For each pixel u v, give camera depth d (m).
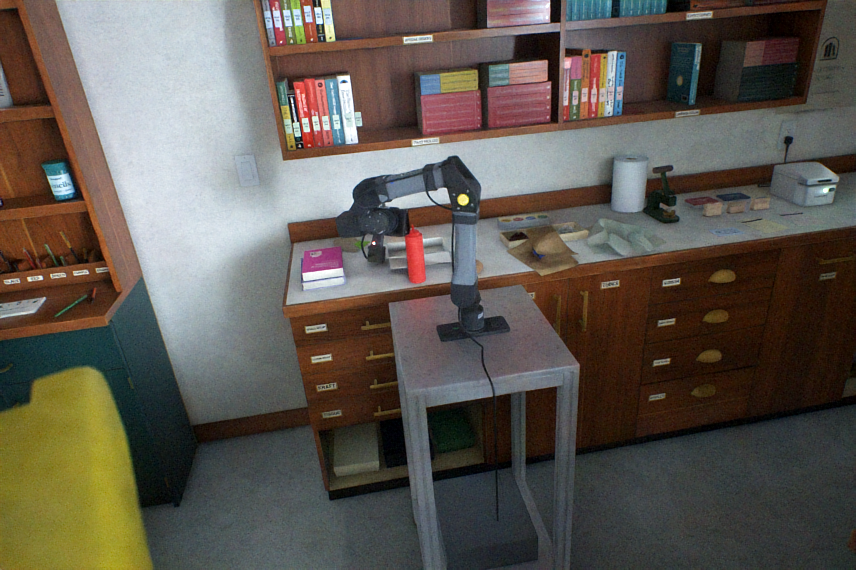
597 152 2.313
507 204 2.319
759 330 2.123
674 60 2.152
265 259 2.262
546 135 2.247
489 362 1.374
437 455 2.216
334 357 1.859
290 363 2.478
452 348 1.444
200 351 2.380
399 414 2.000
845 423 2.381
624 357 2.067
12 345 1.821
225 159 2.077
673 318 2.031
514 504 1.804
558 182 2.339
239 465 2.415
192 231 2.166
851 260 2.059
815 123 2.428
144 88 1.935
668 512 2.037
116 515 0.512
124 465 0.668
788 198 2.248
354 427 2.327
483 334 1.486
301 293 1.812
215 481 2.339
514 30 1.823
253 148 2.078
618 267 1.878
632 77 2.198
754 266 1.996
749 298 2.052
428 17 1.986
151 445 2.066
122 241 2.036
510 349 1.420
